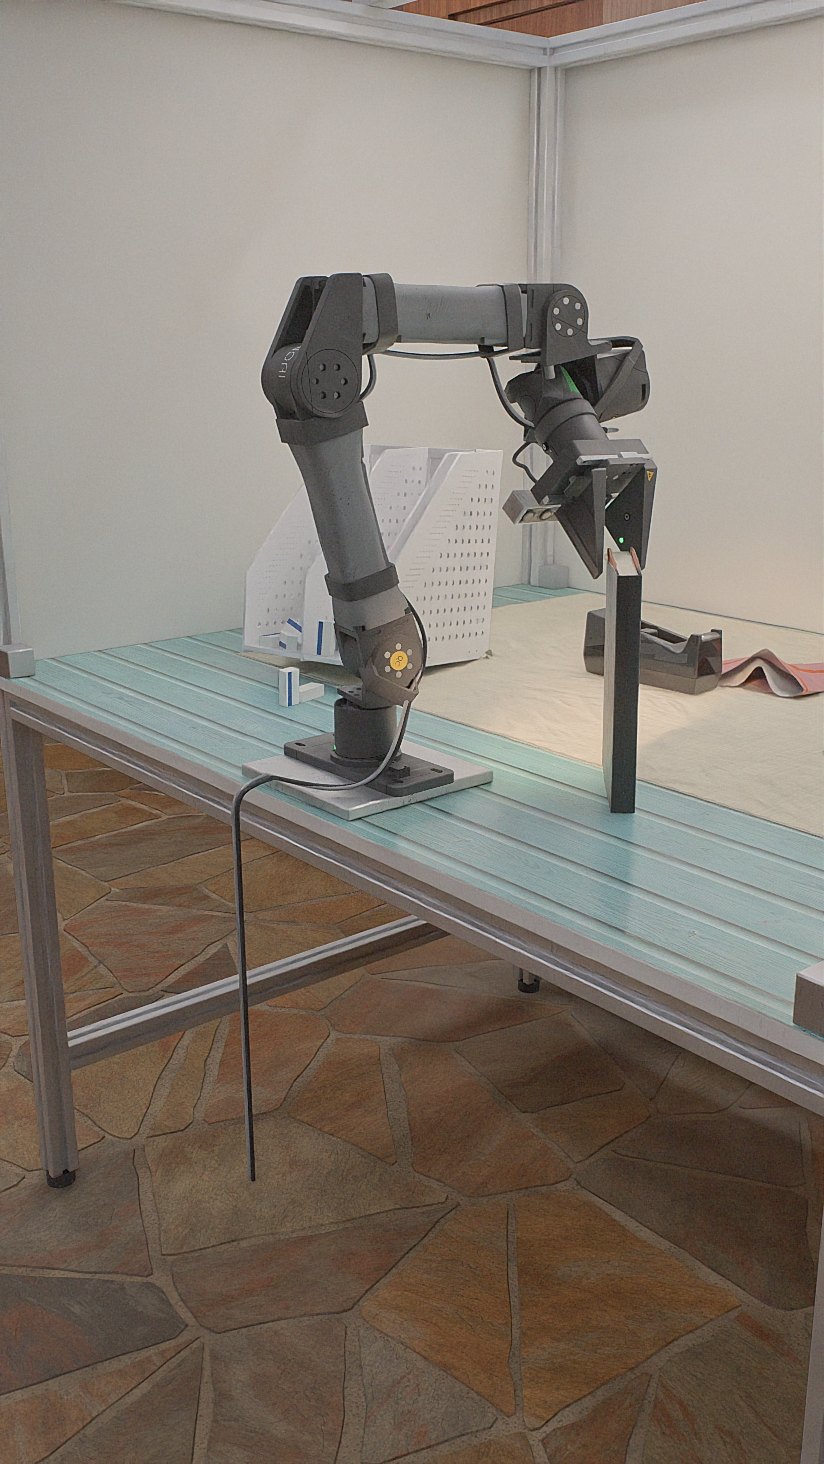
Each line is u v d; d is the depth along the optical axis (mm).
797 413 1947
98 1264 1835
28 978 1916
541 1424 1563
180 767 1426
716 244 2000
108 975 2669
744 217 1955
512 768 1375
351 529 1240
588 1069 2314
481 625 1815
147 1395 1609
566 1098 2227
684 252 2046
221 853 3289
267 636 1741
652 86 2036
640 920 1016
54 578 1837
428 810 1254
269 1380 1631
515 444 2316
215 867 3202
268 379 1219
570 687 1685
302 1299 1766
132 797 3692
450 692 1664
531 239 2226
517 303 1254
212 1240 1882
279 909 2965
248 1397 1605
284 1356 1669
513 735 1481
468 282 2176
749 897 1057
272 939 2819
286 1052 2374
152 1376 1641
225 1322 1726
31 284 1731
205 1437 1550
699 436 2088
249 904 2994
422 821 1226
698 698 1628
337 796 1255
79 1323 1727
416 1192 1984
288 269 1962
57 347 1770
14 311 1724
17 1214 1940
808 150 1859
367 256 2043
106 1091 2254
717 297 2016
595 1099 2227
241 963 1304
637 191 2093
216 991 2114
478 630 1811
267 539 1757
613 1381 1629
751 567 2058
